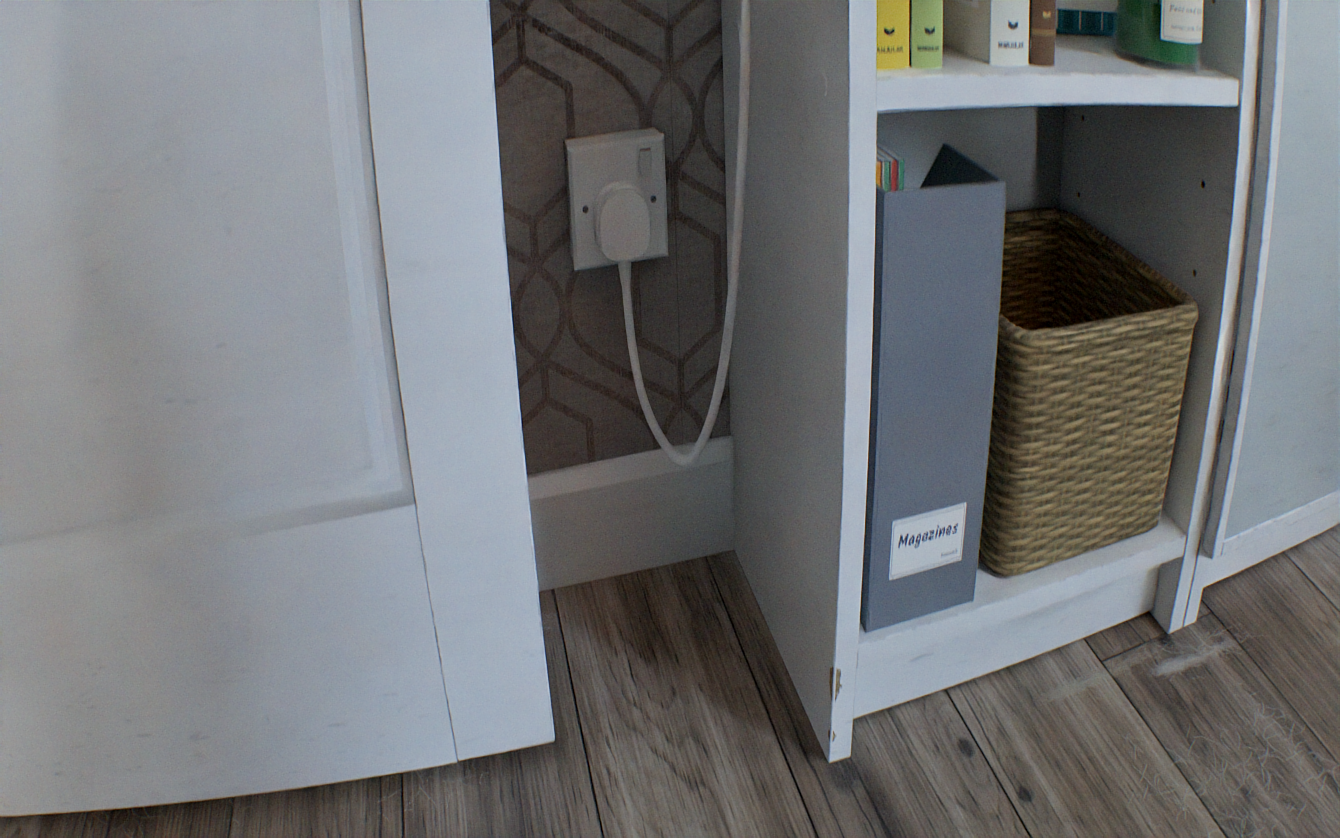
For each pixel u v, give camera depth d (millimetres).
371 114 583
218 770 712
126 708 672
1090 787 703
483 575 712
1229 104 656
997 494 752
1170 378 742
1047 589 762
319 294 613
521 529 707
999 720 777
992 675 821
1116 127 834
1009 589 762
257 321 607
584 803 741
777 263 757
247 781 722
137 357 590
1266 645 797
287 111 568
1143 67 653
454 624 720
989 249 650
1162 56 645
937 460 698
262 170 576
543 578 954
